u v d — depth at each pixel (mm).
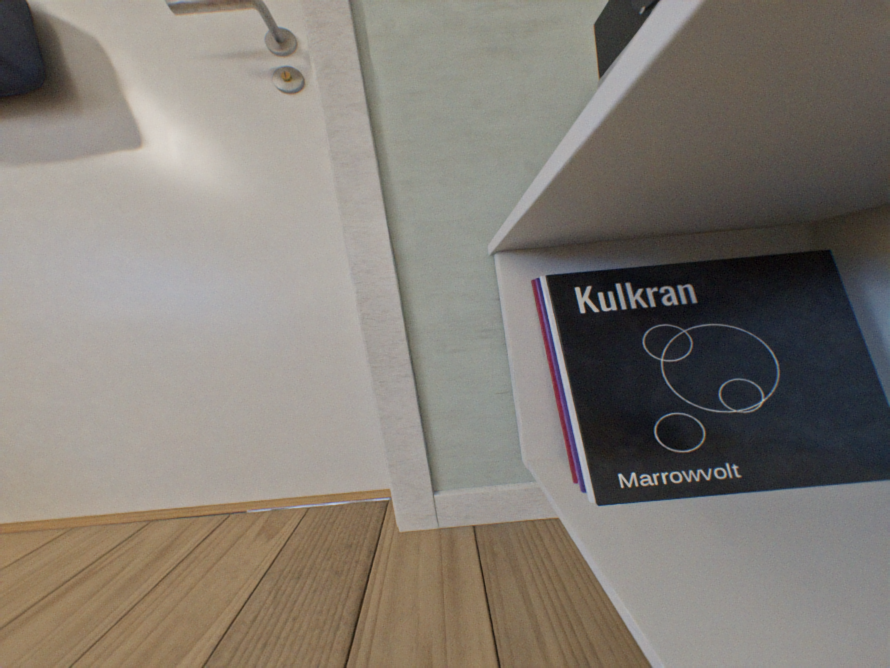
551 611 247
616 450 242
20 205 402
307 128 396
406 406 341
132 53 386
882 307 262
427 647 228
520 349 310
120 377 426
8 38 329
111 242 408
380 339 334
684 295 260
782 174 167
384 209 321
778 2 66
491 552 314
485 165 328
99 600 298
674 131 114
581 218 215
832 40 78
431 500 352
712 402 246
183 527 404
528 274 302
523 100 322
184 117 394
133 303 416
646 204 197
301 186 403
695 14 68
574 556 300
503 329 346
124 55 386
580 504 241
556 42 317
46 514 445
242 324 420
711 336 255
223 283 415
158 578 320
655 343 254
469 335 346
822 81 93
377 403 341
